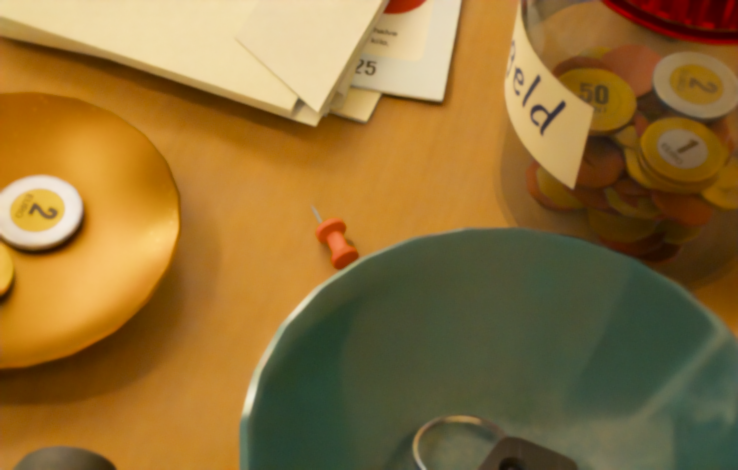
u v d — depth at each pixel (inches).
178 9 18.60
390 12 19.36
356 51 18.45
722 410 14.60
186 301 16.59
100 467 14.05
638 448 15.11
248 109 18.38
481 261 15.37
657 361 15.10
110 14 18.49
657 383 15.09
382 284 15.11
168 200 16.71
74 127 17.43
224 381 15.99
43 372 15.91
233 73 17.97
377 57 18.86
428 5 19.49
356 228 17.35
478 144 18.25
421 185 17.80
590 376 15.41
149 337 16.27
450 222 17.49
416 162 18.02
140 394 15.82
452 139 18.28
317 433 14.54
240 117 18.29
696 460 14.63
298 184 17.70
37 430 15.47
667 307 15.05
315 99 17.71
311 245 17.17
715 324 14.74
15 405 15.64
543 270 15.39
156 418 15.66
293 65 18.04
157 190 16.86
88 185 17.30
